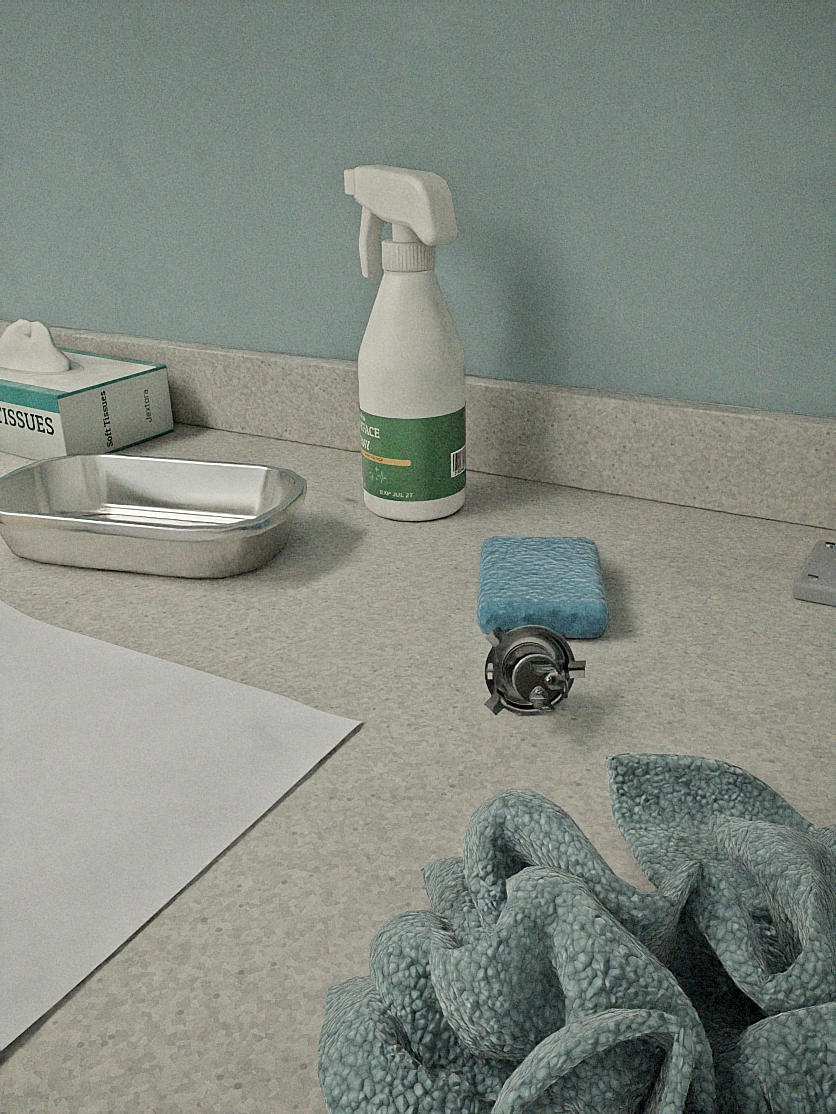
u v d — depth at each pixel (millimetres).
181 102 837
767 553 653
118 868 396
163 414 902
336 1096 283
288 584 628
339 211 801
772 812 401
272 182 822
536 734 477
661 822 407
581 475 759
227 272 876
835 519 680
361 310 824
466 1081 284
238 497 712
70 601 613
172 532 608
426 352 668
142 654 545
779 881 327
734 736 472
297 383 857
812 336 664
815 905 304
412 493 702
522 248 739
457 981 281
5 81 921
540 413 758
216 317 899
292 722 486
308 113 784
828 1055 278
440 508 711
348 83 759
